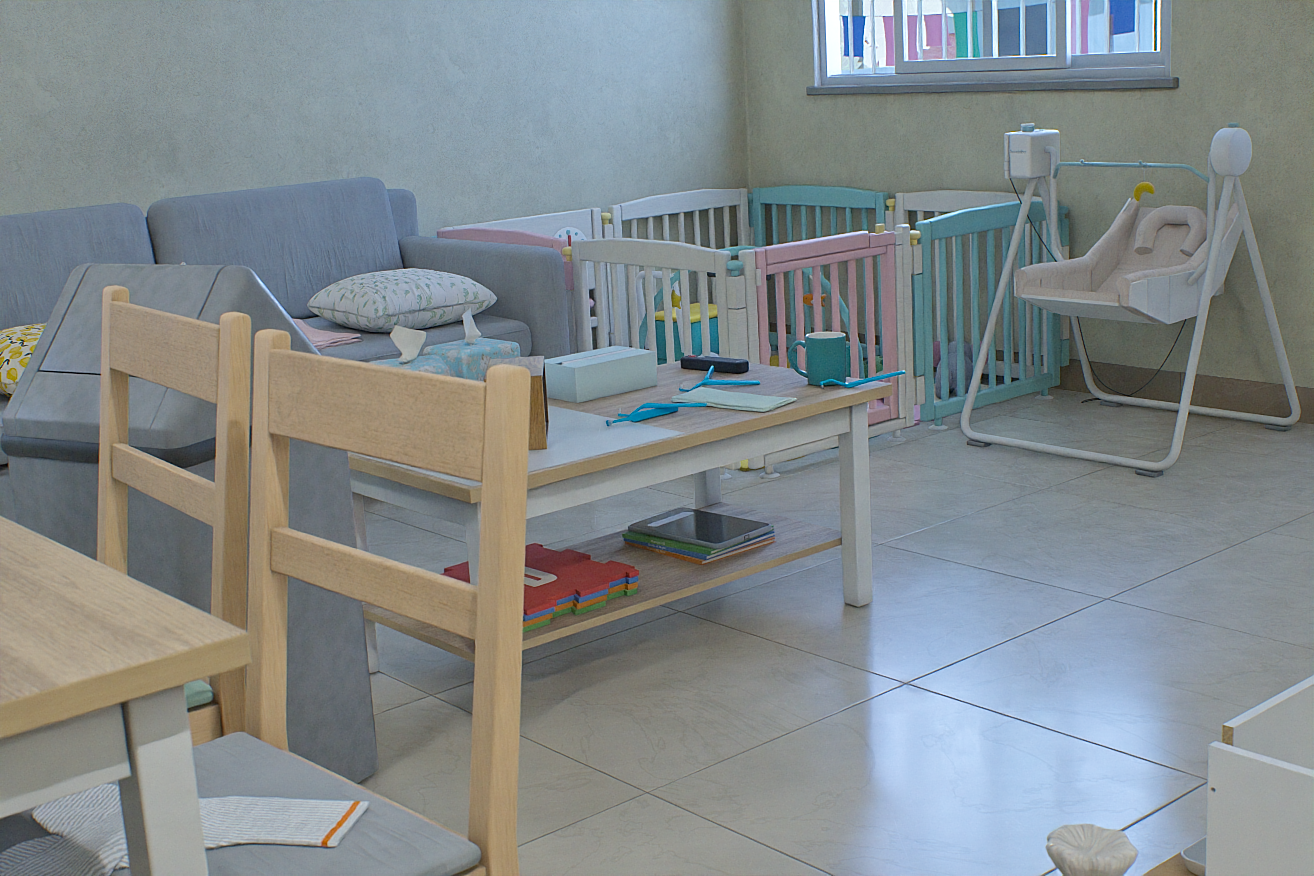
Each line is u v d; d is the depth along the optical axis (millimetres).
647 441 2939
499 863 1476
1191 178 4836
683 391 3338
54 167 4541
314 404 1632
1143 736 2707
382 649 3312
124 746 1165
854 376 4622
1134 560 3592
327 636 2578
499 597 1441
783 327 4413
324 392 1618
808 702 2927
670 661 3160
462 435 1465
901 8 5566
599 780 2662
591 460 2841
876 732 2784
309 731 2554
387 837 1481
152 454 2289
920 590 3479
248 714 1750
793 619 3350
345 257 4849
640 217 5811
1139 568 3538
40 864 1439
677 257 4423
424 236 5331
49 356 2451
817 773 2642
